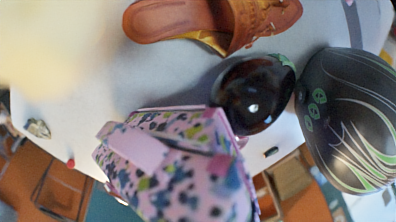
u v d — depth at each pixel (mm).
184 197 76
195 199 72
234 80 123
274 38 154
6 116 508
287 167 1157
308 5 101
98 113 235
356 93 65
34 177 1063
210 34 143
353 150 72
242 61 133
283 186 1072
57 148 295
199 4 121
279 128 274
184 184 82
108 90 208
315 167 1075
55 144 285
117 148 99
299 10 107
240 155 76
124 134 106
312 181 1016
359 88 60
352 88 70
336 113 98
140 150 97
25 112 216
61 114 230
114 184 129
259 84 112
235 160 73
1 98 418
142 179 105
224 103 128
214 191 70
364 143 56
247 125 126
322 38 132
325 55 120
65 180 1376
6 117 512
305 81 166
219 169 77
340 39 116
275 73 114
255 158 341
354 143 71
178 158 95
